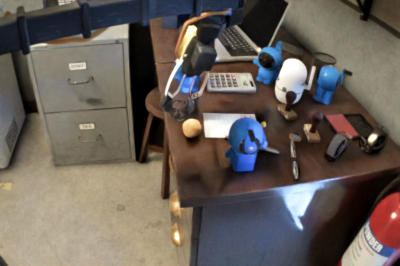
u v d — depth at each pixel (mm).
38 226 1348
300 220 825
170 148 753
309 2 1252
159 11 491
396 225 658
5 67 1584
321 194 771
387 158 770
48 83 1372
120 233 1383
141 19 478
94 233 1365
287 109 874
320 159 753
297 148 780
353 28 991
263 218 777
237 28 1364
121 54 1373
